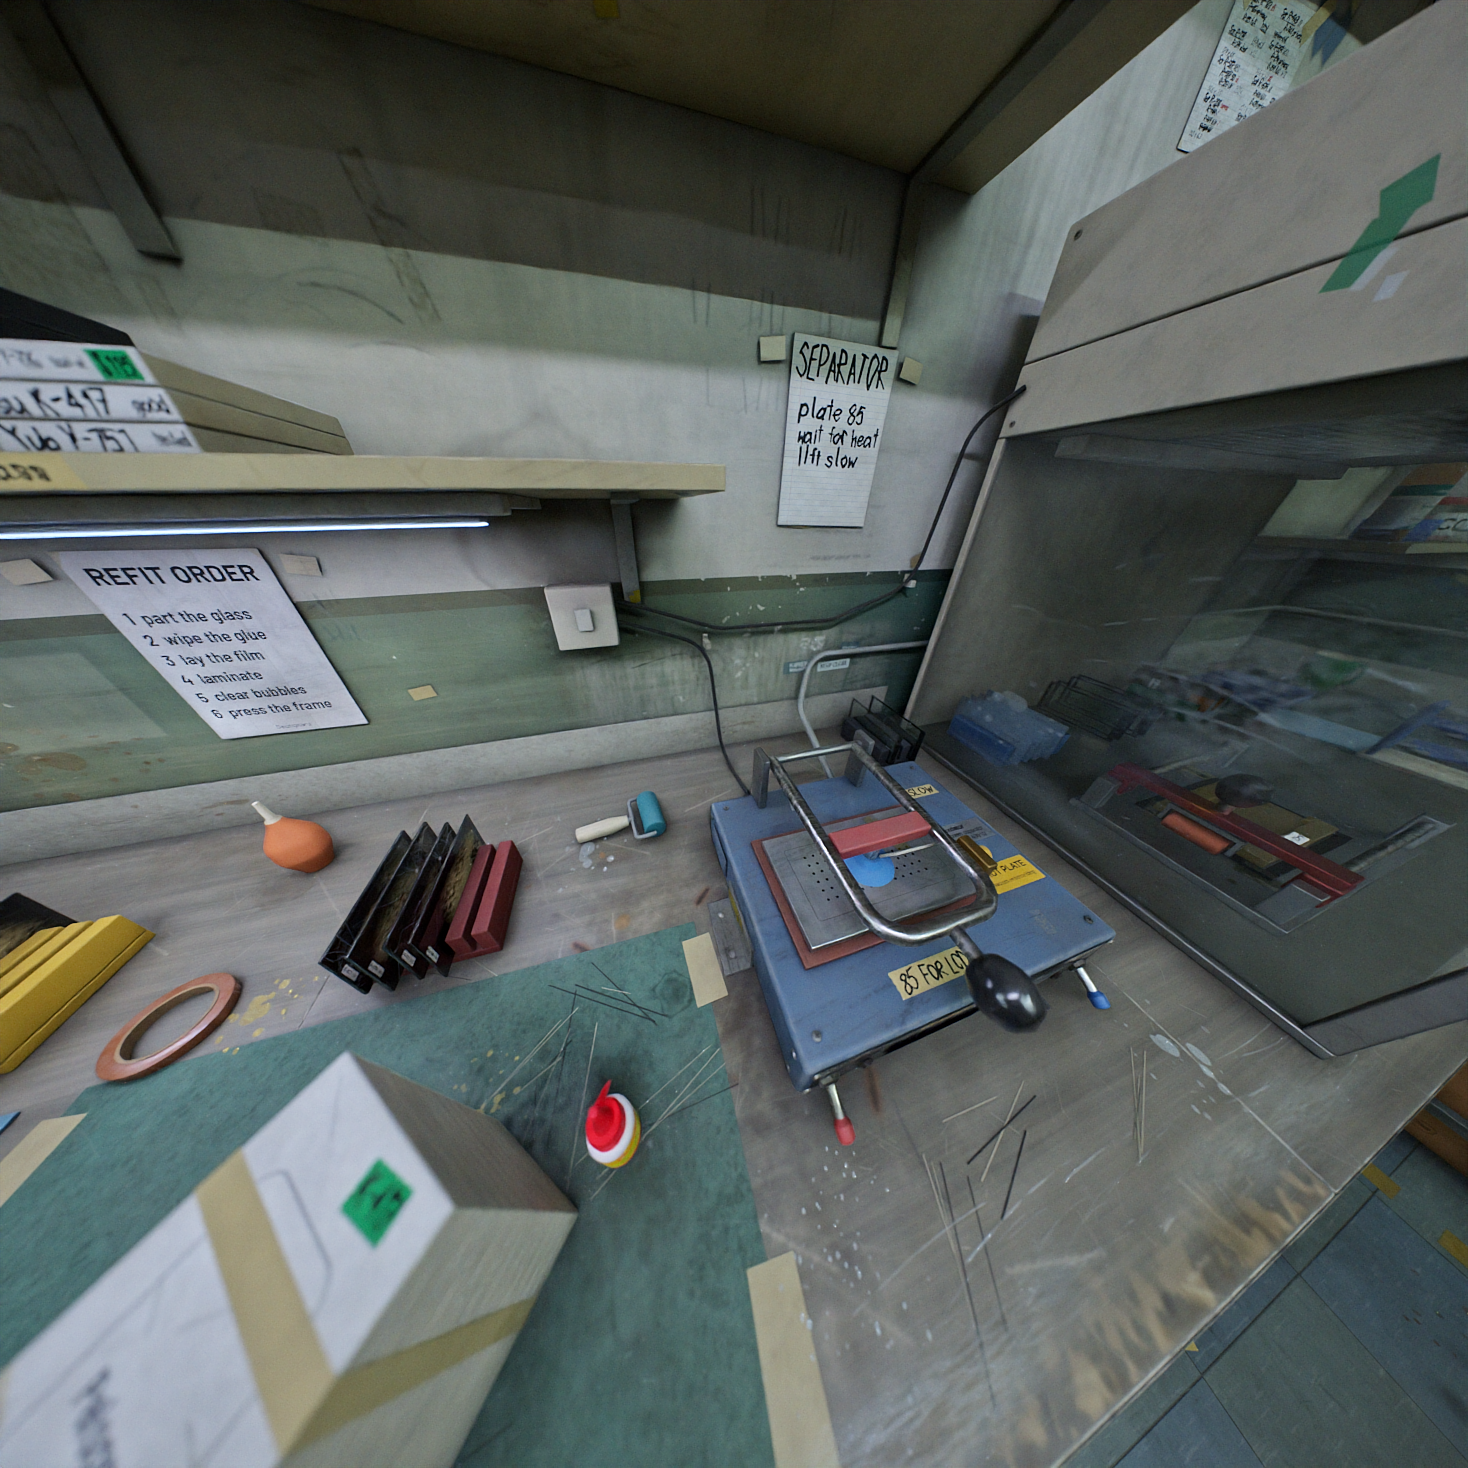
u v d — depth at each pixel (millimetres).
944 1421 170
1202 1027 306
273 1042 295
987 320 433
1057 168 373
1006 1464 161
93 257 248
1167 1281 202
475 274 305
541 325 333
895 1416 171
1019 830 504
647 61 255
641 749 638
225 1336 96
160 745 426
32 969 303
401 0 221
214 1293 102
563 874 442
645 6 226
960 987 277
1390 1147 710
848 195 342
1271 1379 514
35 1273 199
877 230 362
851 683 704
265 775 476
